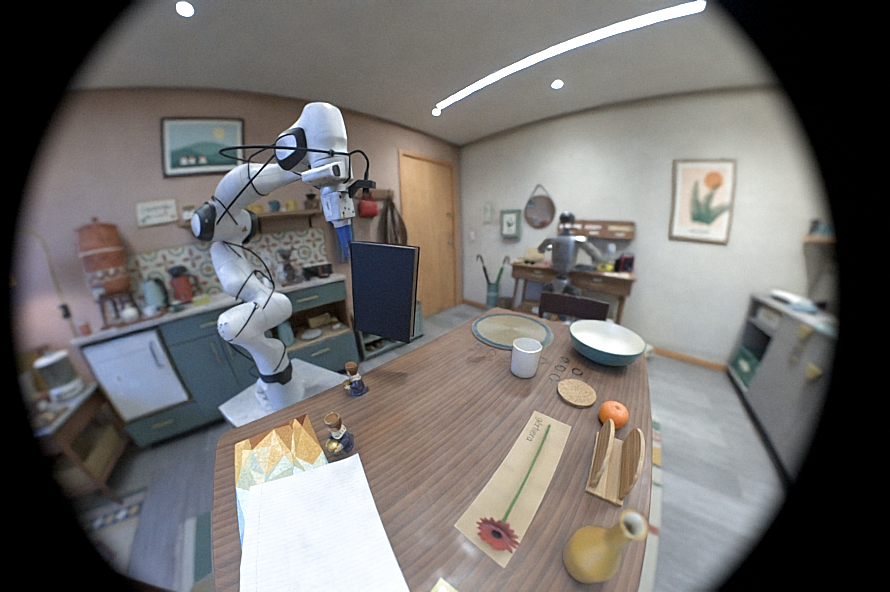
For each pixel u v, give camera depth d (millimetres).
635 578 98
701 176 932
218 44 568
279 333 1343
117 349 581
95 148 480
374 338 1957
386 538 200
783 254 574
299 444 345
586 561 118
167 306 901
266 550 159
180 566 293
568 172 1794
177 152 850
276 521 200
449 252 2966
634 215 1447
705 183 924
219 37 532
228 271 509
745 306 846
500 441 351
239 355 1089
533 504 228
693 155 933
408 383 546
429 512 237
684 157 991
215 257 501
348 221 458
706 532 290
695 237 1086
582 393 420
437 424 408
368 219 2035
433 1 611
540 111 1627
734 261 880
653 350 1408
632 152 1294
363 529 208
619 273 1534
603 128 1401
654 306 1463
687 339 1253
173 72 584
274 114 1220
